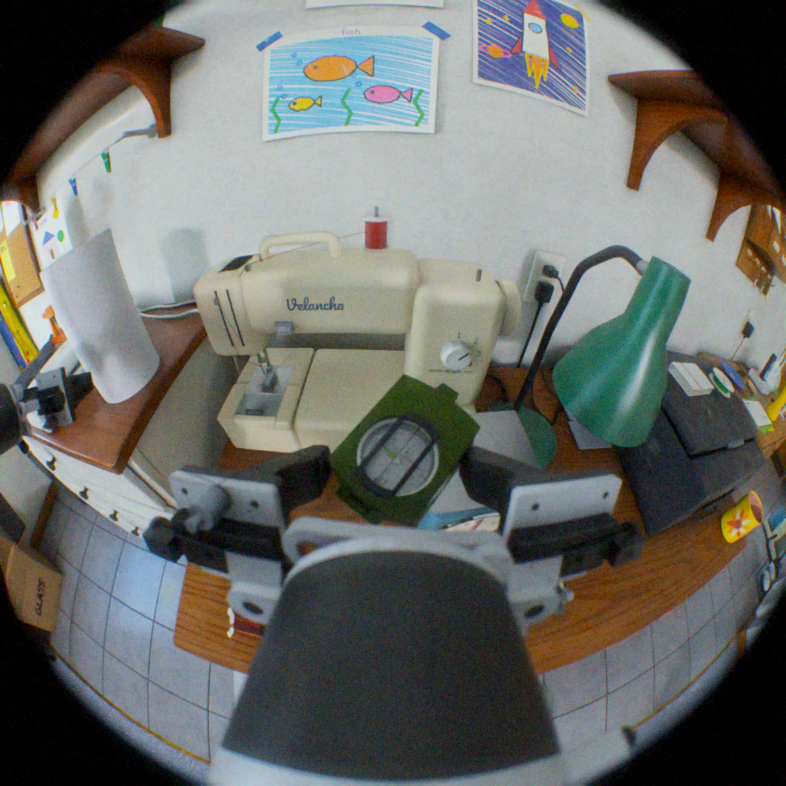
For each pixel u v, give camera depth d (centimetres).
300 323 32.4
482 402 54.3
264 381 43.1
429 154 35.6
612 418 20.4
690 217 31.8
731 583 50.6
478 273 29.9
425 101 28.5
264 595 5.3
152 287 49.8
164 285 50.0
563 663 20.8
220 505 7.1
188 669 51.3
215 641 22.3
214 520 6.6
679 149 21.5
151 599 68.0
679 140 19.9
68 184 23.2
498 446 29.6
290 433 40.3
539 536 7.1
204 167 33.6
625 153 28.0
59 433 23.8
